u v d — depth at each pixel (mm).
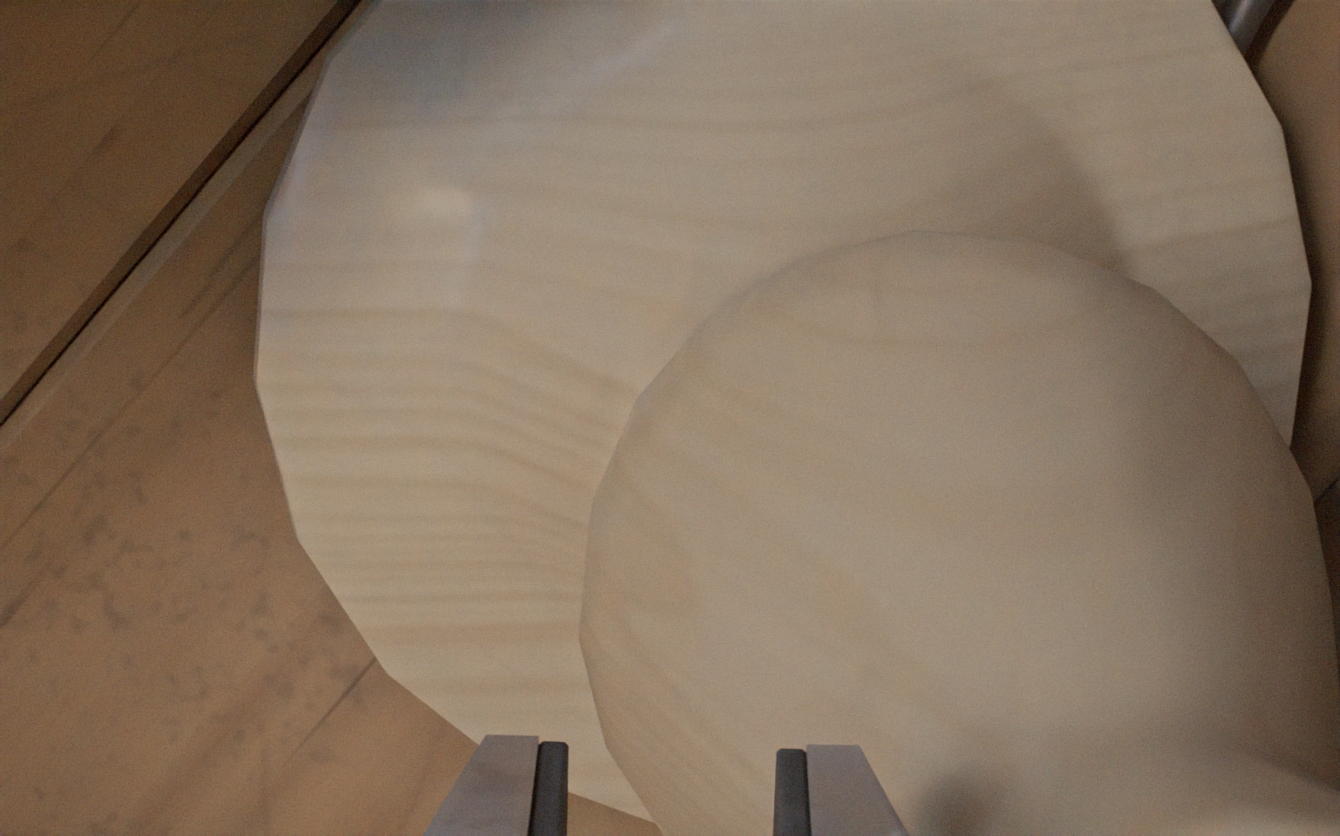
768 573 315
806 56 435
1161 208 453
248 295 464
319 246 447
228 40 456
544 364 432
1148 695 279
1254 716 281
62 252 460
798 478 320
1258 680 287
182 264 462
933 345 328
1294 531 327
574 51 440
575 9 440
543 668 460
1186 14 452
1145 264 453
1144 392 325
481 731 466
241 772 479
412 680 463
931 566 300
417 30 442
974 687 286
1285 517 326
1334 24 471
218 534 471
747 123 427
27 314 462
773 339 338
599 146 434
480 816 239
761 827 310
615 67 439
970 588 295
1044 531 300
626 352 418
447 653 461
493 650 460
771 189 418
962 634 291
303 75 460
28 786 477
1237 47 461
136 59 455
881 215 415
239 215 461
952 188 423
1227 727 276
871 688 295
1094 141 449
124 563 471
